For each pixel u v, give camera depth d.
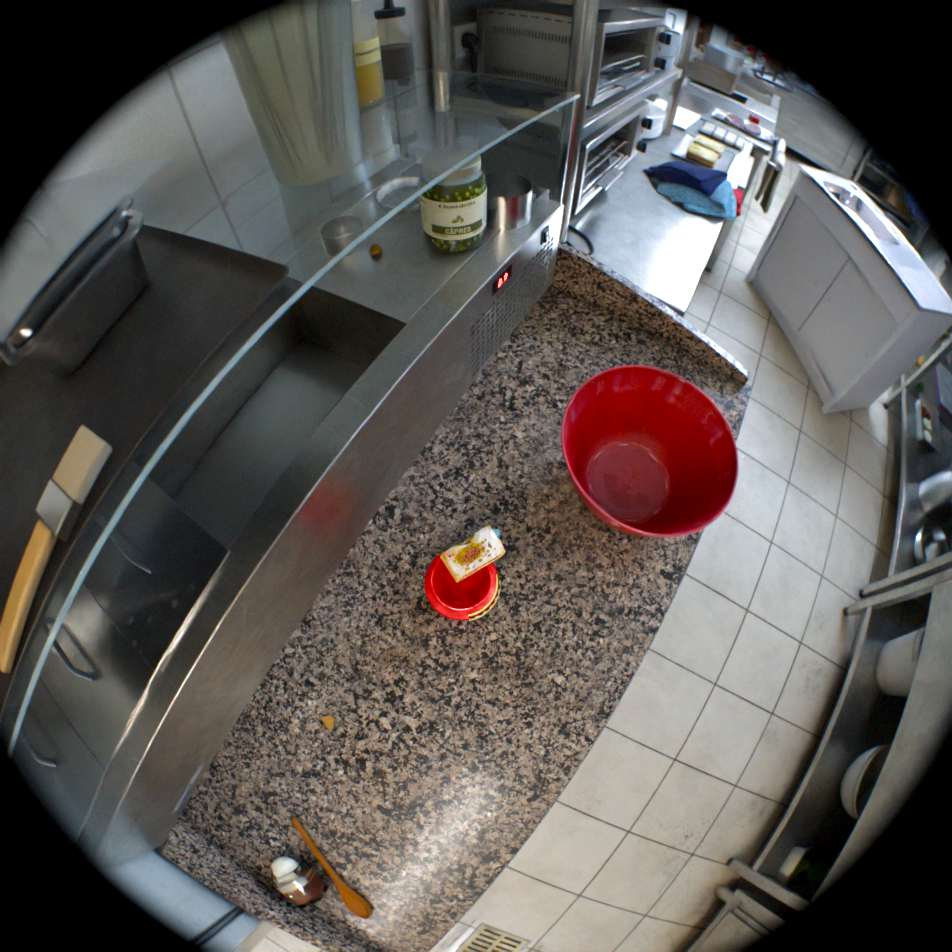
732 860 1.120
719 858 1.146
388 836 0.589
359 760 0.638
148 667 0.390
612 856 1.193
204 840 0.551
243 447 0.669
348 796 0.614
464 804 0.612
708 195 0.987
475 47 0.616
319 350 0.732
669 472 0.793
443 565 0.723
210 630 0.413
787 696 1.366
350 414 0.498
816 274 1.589
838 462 1.710
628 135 0.996
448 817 0.604
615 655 0.695
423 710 0.669
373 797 0.615
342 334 0.658
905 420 1.556
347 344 0.678
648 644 0.699
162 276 0.313
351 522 0.596
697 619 1.495
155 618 0.410
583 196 0.950
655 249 0.949
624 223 0.984
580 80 0.532
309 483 0.469
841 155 2.441
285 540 0.464
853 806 0.883
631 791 1.285
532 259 0.669
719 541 1.595
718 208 1.001
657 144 1.188
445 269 0.579
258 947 0.997
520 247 0.598
